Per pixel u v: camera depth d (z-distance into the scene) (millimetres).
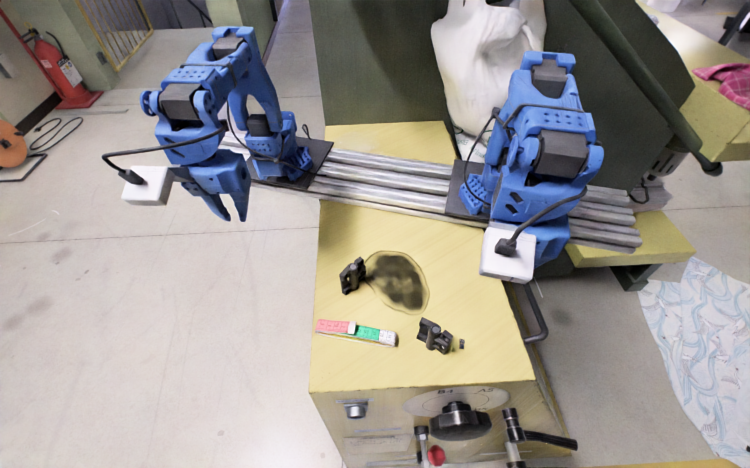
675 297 1345
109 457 1042
